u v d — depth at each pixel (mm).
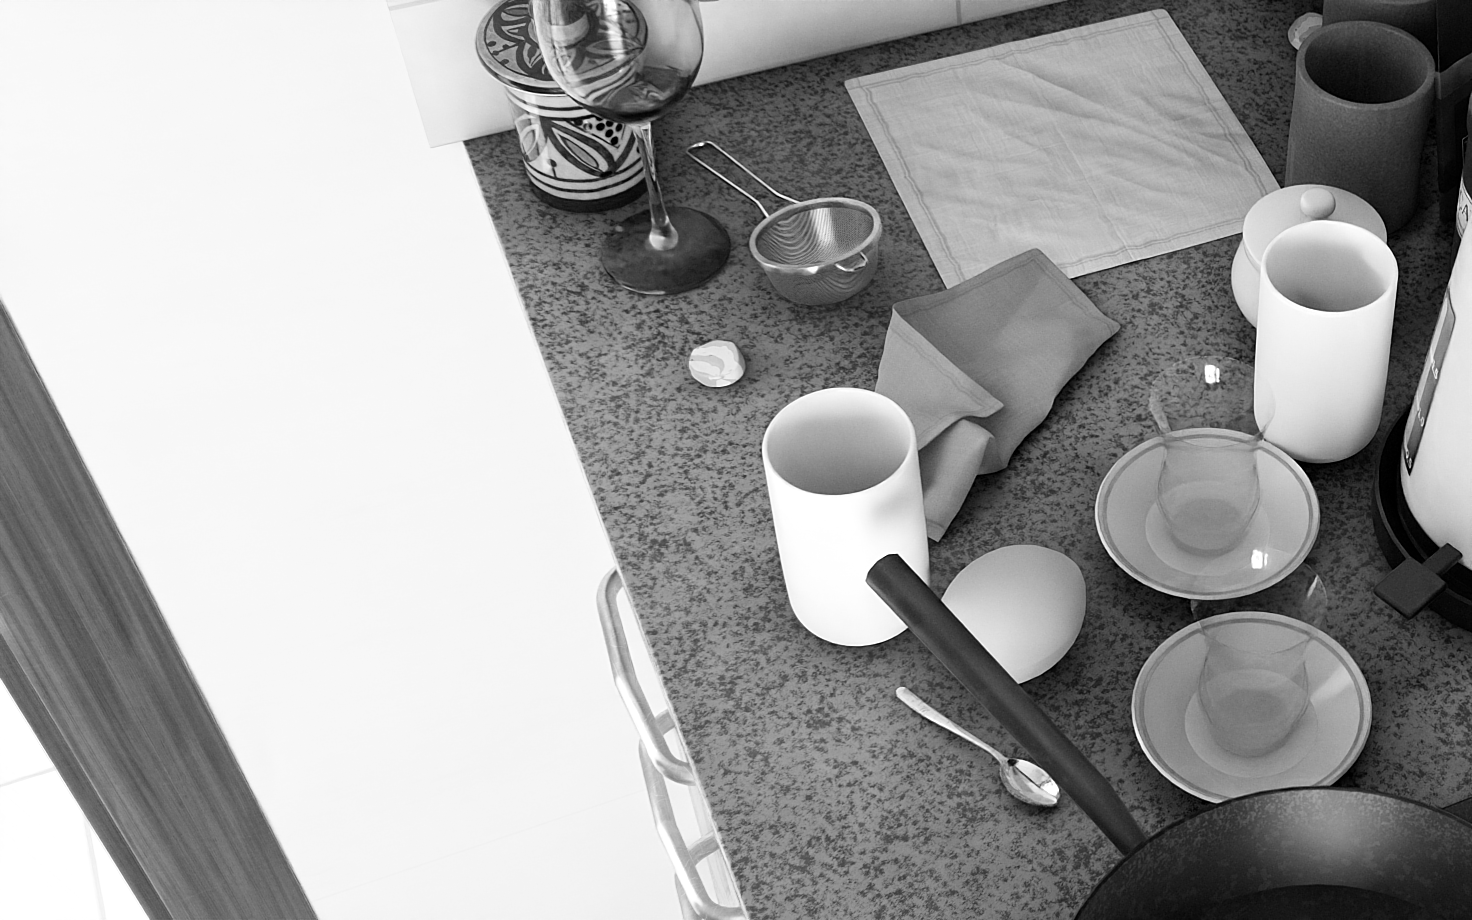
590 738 1795
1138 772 1106
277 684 1603
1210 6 1491
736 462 1211
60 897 2004
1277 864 1005
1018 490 1214
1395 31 1333
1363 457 1249
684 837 1941
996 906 1053
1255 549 1195
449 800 1771
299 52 1272
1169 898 985
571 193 1309
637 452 1210
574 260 1296
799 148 1371
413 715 1686
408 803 1752
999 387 1245
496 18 1269
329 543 1533
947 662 1011
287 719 1631
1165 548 1191
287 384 1427
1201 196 1372
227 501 1470
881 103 1402
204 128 1279
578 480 1596
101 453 1400
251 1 1239
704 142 1363
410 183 1365
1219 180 1382
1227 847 992
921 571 1122
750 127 1380
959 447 1199
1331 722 1124
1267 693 1137
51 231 1281
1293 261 1204
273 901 1747
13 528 1392
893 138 1383
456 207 1391
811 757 1097
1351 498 1230
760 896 1047
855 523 1060
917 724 1114
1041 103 1414
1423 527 1176
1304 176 1339
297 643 1584
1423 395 1147
